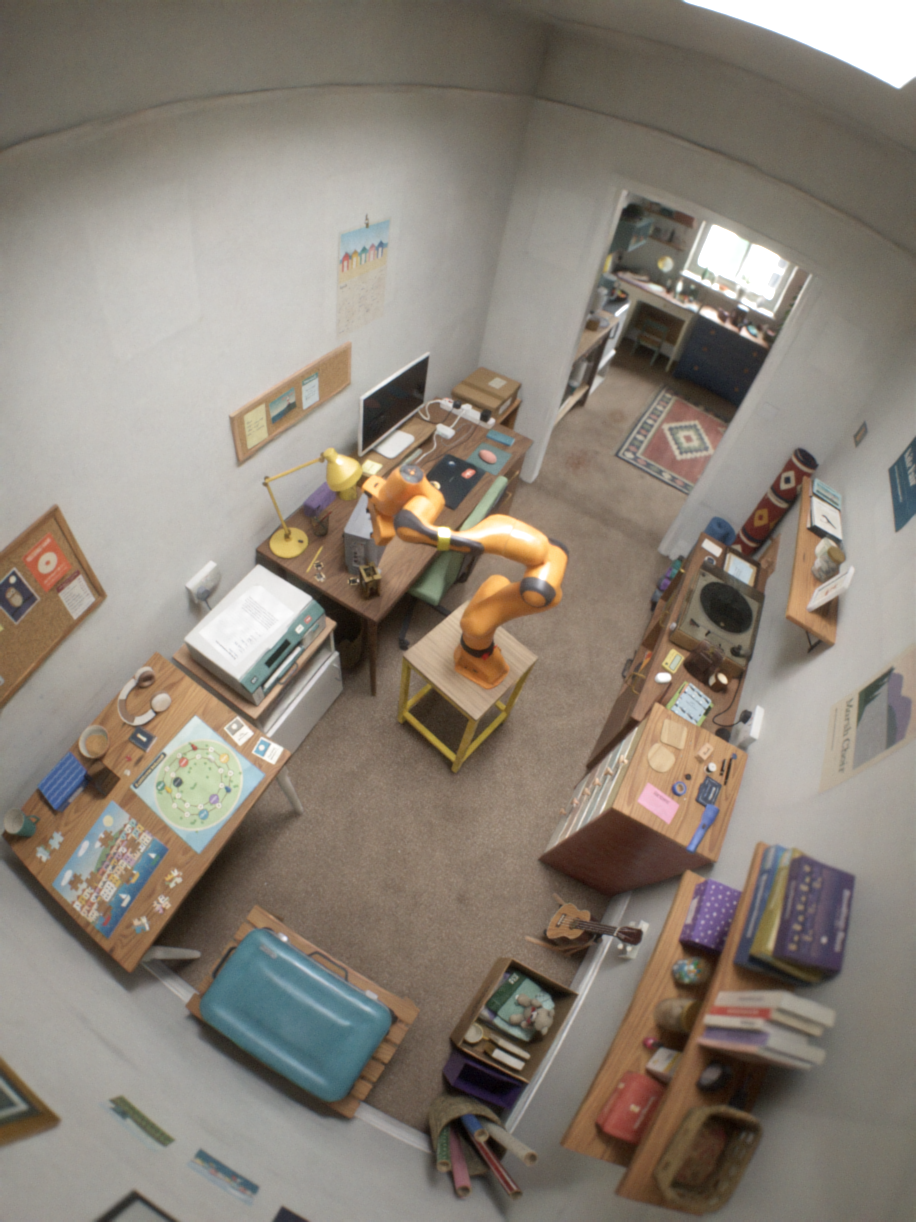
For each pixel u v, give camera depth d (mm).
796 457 2475
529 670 2212
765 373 2387
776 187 1717
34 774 1423
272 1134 976
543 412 3240
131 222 887
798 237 1838
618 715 2354
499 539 1467
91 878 1321
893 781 954
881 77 639
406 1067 1736
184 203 976
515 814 2434
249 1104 1080
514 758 2589
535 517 3524
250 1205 602
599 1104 952
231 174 1031
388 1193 951
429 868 2231
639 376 4943
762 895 927
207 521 1779
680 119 1690
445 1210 978
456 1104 1481
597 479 3868
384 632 2852
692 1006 986
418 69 1252
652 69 1557
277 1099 1234
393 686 2690
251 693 1769
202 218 1053
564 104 1833
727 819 1606
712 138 1694
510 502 3128
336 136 1221
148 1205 424
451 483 2460
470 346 2977
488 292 2770
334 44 948
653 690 2075
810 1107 599
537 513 3549
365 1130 1369
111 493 1307
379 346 2168
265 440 1822
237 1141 835
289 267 1442
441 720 2634
